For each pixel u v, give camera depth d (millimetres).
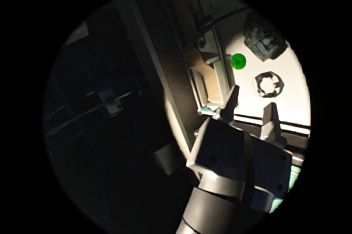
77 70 3568
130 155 4971
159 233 3159
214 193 84
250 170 83
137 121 4361
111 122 4406
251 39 260
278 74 280
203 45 340
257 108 382
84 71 3431
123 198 3248
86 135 3537
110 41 1822
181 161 1047
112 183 3199
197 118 706
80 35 568
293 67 239
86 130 3607
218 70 391
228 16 304
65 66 3326
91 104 3969
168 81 575
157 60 502
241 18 280
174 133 729
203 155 100
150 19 482
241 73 371
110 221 1828
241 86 394
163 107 663
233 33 323
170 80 580
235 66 359
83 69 3405
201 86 512
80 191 1820
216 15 327
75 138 2859
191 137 706
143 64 595
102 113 4188
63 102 3077
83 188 1970
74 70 3519
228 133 111
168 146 966
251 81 356
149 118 4575
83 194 1851
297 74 237
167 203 4056
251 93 375
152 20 487
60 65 3246
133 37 532
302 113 265
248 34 257
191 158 110
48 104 2166
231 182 82
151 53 484
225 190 81
